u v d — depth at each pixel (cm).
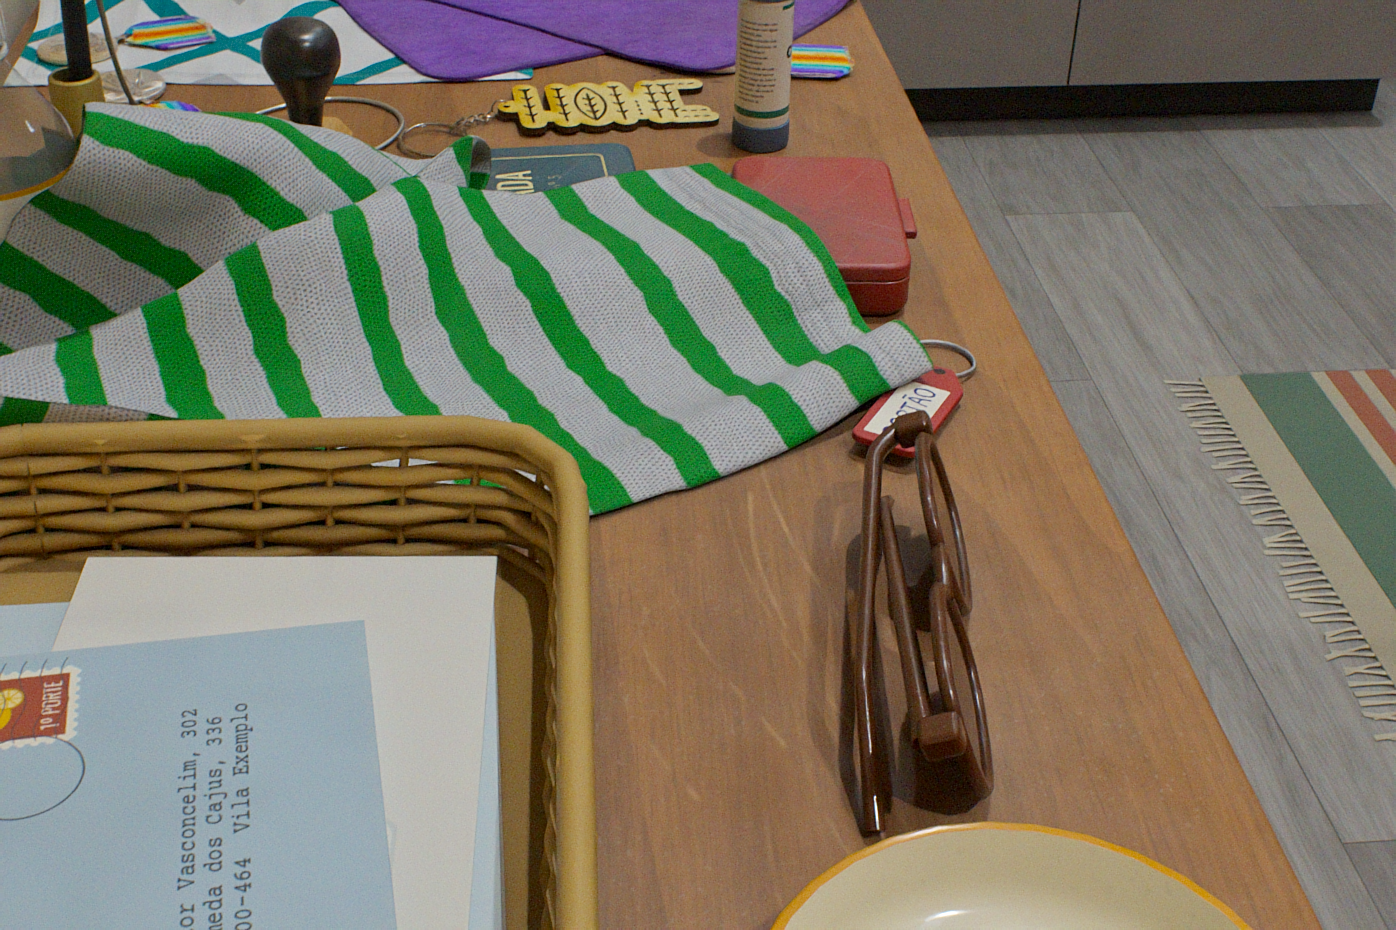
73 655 44.5
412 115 77.1
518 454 49.0
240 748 42.0
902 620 44.1
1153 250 240.7
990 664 47.6
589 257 61.9
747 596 49.8
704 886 40.9
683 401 57.6
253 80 79.7
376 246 58.7
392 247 59.0
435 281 60.0
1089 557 51.6
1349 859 149.0
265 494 49.5
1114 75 266.8
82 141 53.8
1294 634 173.5
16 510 48.8
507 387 58.3
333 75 67.0
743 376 59.1
